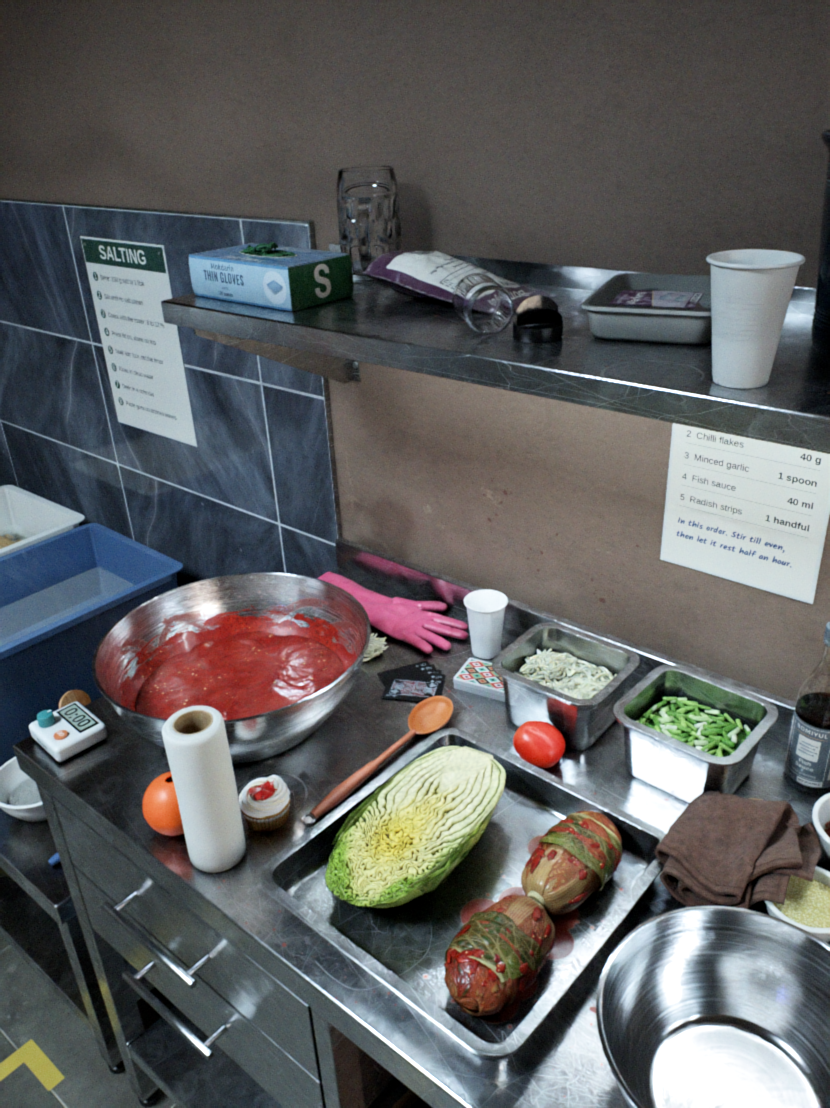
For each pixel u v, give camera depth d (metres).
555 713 1.243
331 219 1.489
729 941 0.894
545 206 1.225
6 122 2.012
